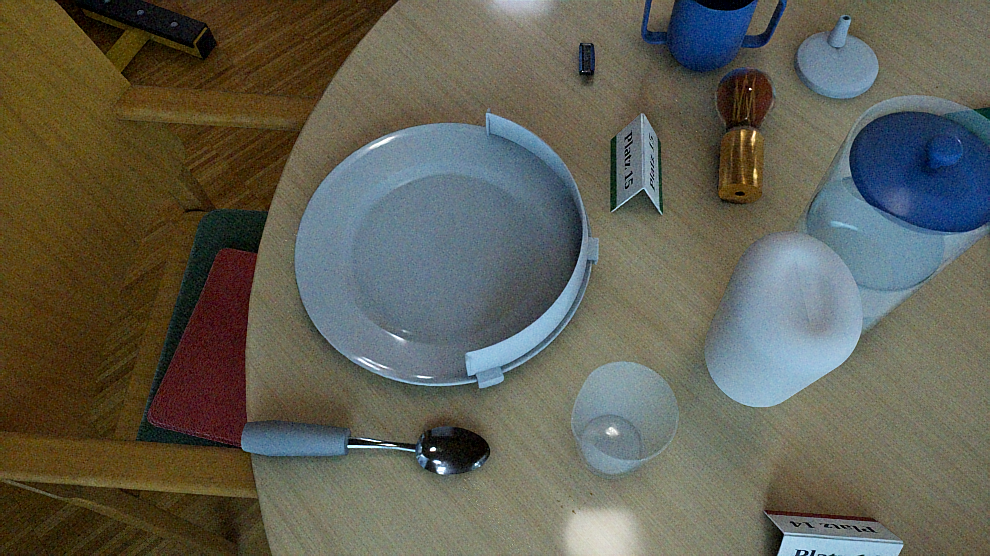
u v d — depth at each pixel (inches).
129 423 37.30
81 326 34.49
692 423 26.58
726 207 30.31
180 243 41.57
